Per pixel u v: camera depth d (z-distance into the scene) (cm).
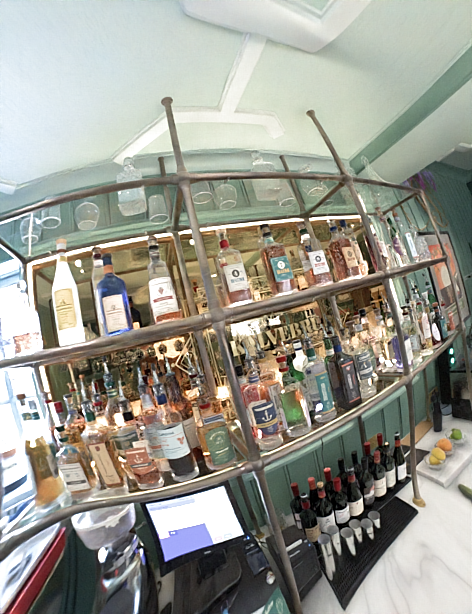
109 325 62.2
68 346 52.5
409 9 58.8
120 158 97.2
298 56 62.8
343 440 115.0
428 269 163.2
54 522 41.3
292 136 115.4
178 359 99.0
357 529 65.4
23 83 51.1
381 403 122.6
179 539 62.8
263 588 55.9
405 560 61.4
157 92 69.4
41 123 61.0
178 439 58.7
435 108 85.3
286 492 101.1
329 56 63.6
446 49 71.7
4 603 45.5
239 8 46.6
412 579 58.4
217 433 61.8
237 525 68.8
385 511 75.8
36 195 90.7
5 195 81.6
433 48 69.7
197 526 66.9
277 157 130.0
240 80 70.7
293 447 63.6
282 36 53.9
